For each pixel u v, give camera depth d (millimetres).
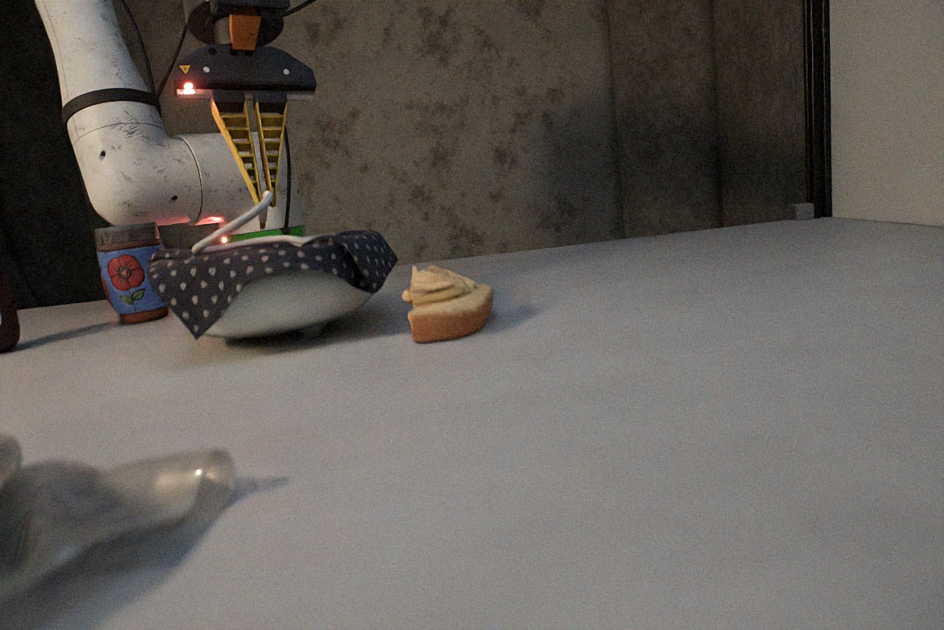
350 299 604
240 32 645
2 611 223
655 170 2657
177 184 910
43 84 2665
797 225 1033
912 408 296
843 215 1059
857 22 961
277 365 528
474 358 475
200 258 547
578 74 2715
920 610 171
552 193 2816
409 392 413
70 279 2826
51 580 239
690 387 359
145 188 882
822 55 1047
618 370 405
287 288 559
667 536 219
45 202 2762
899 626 166
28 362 674
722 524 222
